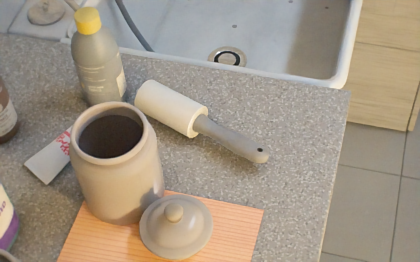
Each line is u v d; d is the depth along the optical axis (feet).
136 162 2.867
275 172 3.298
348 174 6.811
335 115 3.499
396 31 6.056
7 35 3.952
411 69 6.359
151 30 5.409
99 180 2.859
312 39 5.403
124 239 3.100
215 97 3.603
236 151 3.269
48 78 3.733
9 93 3.677
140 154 2.880
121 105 2.980
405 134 7.087
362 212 6.539
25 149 3.441
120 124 3.138
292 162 3.330
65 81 3.714
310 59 5.272
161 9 5.561
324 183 3.249
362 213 6.532
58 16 4.152
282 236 3.085
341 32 5.439
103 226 3.146
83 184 2.960
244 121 3.497
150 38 5.413
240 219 3.141
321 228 3.102
